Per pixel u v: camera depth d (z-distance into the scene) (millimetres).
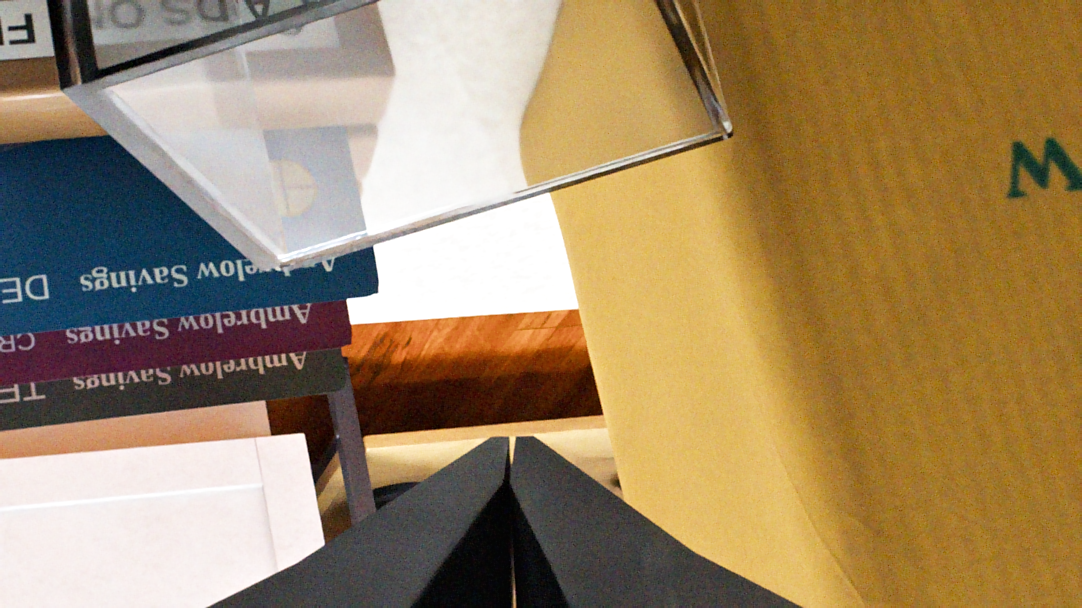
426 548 155
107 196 420
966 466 367
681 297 424
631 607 140
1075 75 404
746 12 395
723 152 390
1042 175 394
